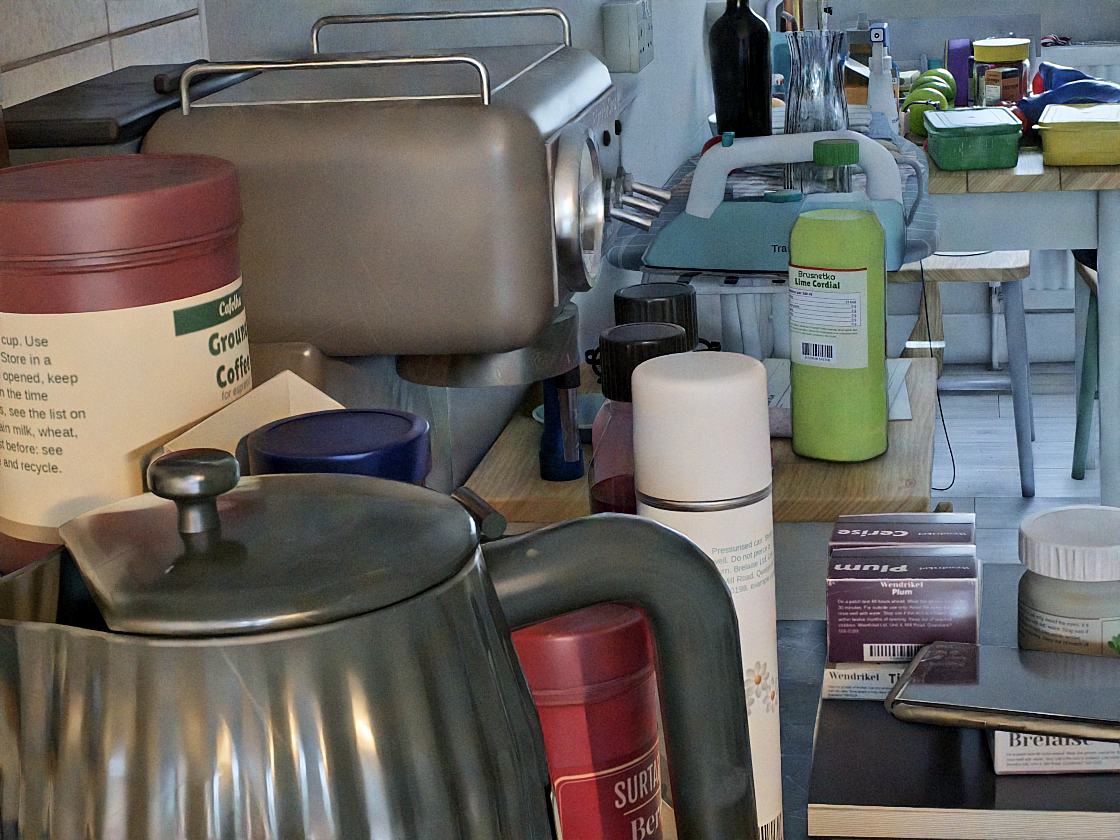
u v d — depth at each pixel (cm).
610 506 94.4
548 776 62.4
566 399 111.5
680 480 83.7
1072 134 350.8
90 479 77.2
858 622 99.7
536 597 62.3
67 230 74.7
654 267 241.7
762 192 279.9
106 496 77.3
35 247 75.0
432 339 91.6
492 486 193.6
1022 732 90.1
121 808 55.6
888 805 89.9
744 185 286.5
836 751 95.2
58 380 76.3
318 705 55.2
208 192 77.0
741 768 66.1
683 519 84.1
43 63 110.1
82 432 76.7
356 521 59.5
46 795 57.2
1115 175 345.7
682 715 65.3
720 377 83.1
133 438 77.0
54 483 77.4
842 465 193.7
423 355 97.5
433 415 111.9
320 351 92.9
